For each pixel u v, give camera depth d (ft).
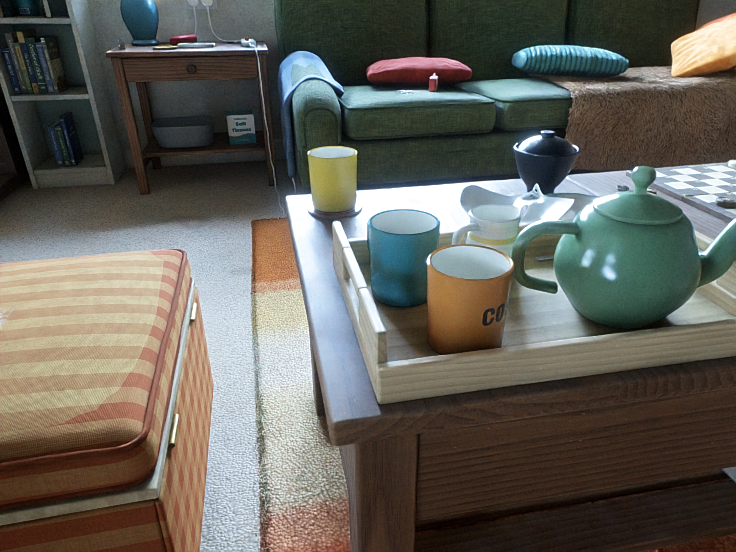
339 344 1.906
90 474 1.768
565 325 1.959
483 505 2.004
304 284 2.311
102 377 2.014
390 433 1.610
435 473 1.882
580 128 6.966
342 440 1.585
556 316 2.014
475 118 6.705
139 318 2.366
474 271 1.871
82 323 2.285
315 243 2.682
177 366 2.466
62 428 1.802
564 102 6.887
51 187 8.340
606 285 1.799
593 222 1.844
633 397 1.744
